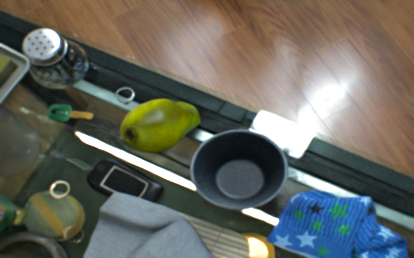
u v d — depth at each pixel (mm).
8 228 672
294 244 653
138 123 633
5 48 734
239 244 660
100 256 660
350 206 637
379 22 1721
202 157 639
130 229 665
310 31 1724
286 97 1670
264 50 1715
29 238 656
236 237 662
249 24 1741
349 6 1741
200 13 1760
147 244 639
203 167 651
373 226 639
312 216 645
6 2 1812
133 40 1747
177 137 650
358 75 1677
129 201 658
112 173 679
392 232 642
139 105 662
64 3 1797
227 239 662
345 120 1642
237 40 1728
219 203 609
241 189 673
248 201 657
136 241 661
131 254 640
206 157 649
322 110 1654
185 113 655
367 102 1653
